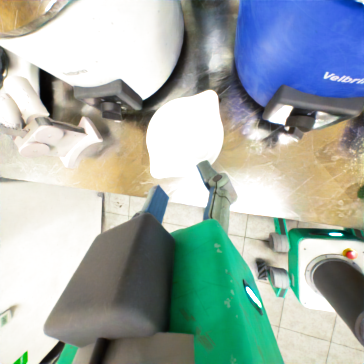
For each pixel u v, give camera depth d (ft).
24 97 0.923
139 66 0.785
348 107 0.585
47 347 3.207
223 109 1.005
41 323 3.029
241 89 0.970
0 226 2.277
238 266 0.219
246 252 3.664
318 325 3.437
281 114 0.736
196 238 0.221
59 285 3.307
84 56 0.628
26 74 1.181
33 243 2.728
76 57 0.624
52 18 0.485
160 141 1.097
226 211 0.341
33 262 2.763
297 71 0.537
